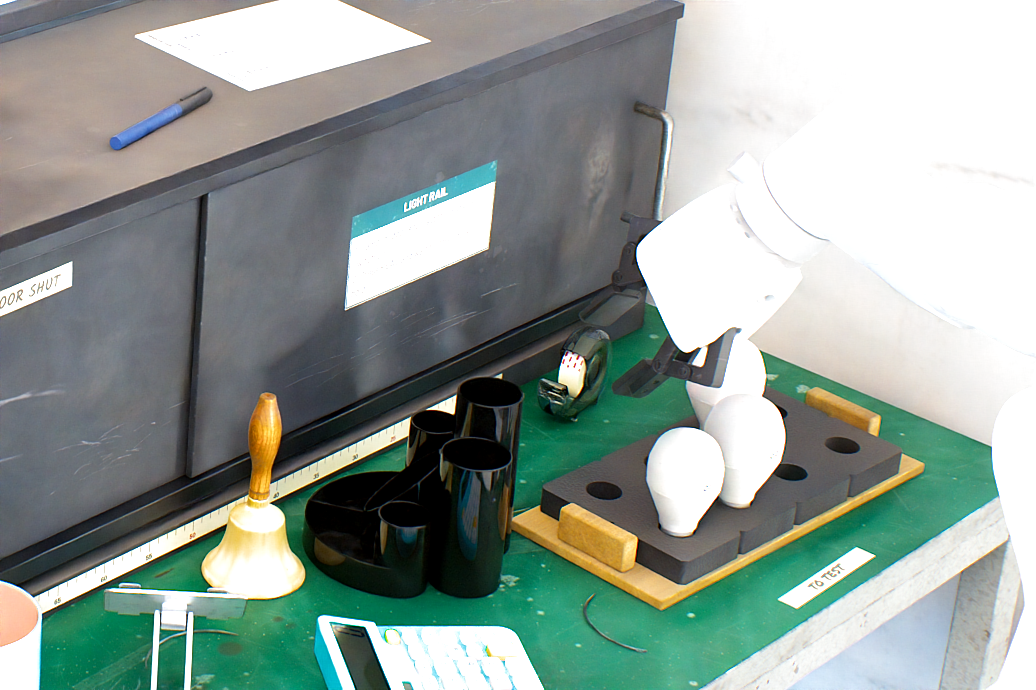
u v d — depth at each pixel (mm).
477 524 2174
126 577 2205
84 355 2103
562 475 2327
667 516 2234
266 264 2213
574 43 2422
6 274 2011
